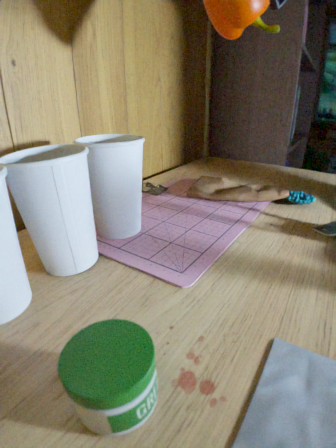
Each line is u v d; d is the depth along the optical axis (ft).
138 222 1.213
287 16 2.188
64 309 0.791
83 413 0.440
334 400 0.541
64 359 0.463
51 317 0.758
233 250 1.130
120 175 1.027
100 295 0.856
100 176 1.014
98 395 0.406
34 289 0.868
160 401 0.550
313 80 4.225
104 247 1.112
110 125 1.744
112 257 1.045
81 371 0.443
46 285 0.890
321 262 1.057
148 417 0.507
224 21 0.905
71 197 0.811
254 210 1.519
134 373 0.446
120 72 1.687
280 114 2.608
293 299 0.856
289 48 2.307
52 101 1.326
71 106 1.439
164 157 2.419
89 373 0.441
